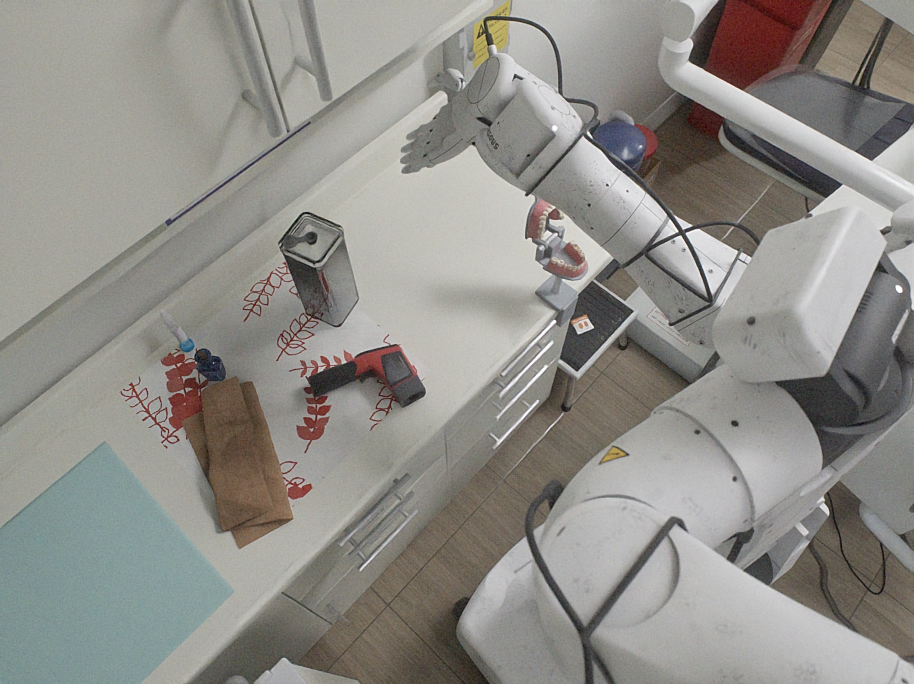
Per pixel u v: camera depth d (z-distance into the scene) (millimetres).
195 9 507
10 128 456
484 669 1436
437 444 1399
